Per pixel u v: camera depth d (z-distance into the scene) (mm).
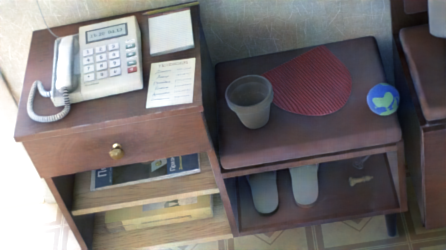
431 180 2047
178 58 1953
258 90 2034
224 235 2201
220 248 2369
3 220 2609
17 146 2434
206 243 2391
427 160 1995
